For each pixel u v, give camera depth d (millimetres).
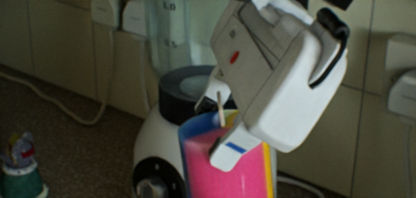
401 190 889
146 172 794
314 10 879
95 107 1162
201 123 588
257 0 531
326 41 474
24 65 1272
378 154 892
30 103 1170
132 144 1056
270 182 584
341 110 903
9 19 1254
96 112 1146
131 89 1125
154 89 1094
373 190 914
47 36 1207
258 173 567
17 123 1107
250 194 567
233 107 775
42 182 929
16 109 1150
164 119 797
